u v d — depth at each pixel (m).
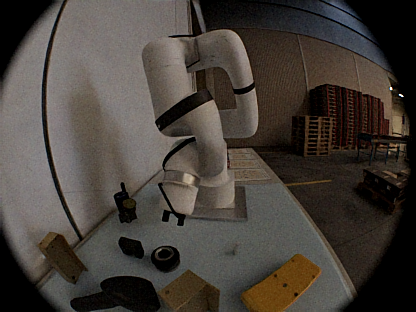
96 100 0.377
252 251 0.253
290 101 5.173
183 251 0.273
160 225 0.364
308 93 4.870
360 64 3.537
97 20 0.275
